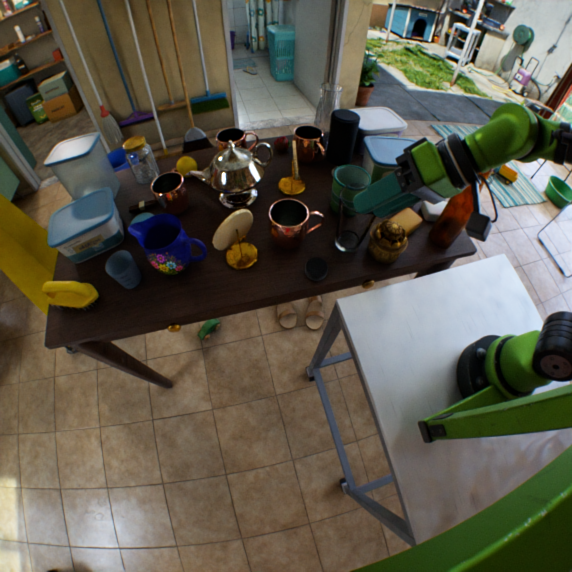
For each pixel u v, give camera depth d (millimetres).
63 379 1240
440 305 598
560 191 1975
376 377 527
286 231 580
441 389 511
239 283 617
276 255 651
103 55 1297
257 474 1085
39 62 2228
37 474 993
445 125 2376
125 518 954
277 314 1415
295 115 2307
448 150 269
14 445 1044
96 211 591
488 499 399
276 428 1179
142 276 625
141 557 872
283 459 1116
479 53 3478
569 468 67
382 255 622
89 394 1215
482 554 52
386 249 600
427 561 60
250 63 2994
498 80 3536
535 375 352
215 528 966
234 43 3495
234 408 1218
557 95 2043
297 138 731
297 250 658
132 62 1417
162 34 1320
